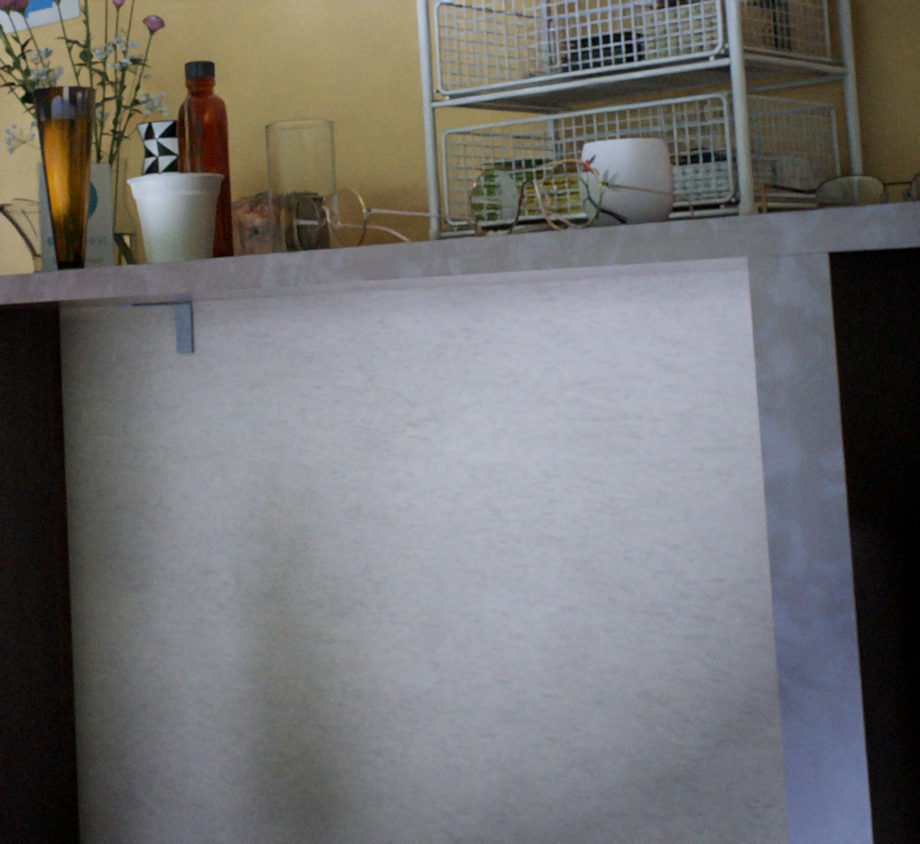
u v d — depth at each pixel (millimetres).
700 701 1888
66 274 1669
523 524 2052
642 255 1237
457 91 1814
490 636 2080
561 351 2023
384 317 2206
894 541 1172
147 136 2166
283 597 2311
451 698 2117
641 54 1704
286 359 2319
